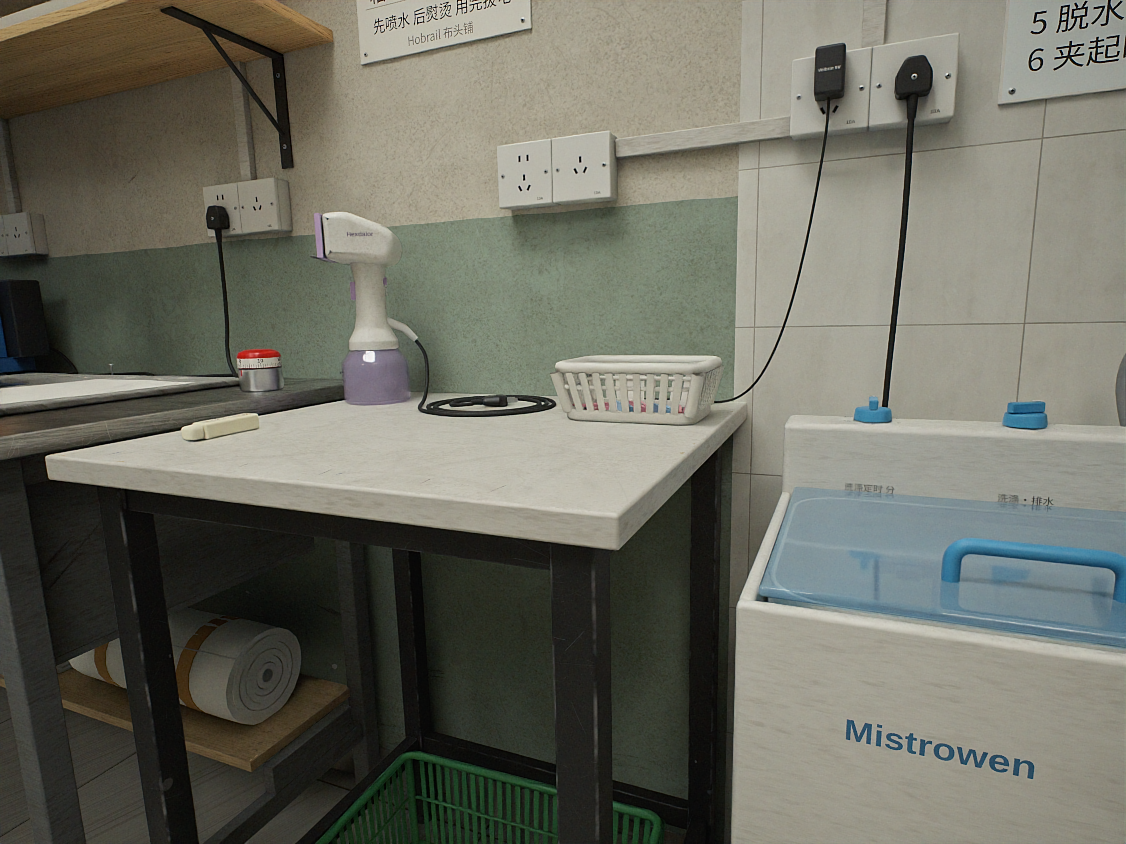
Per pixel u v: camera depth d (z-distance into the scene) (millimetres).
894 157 794
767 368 893
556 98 949
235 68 1049
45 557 758
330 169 1126
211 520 629
